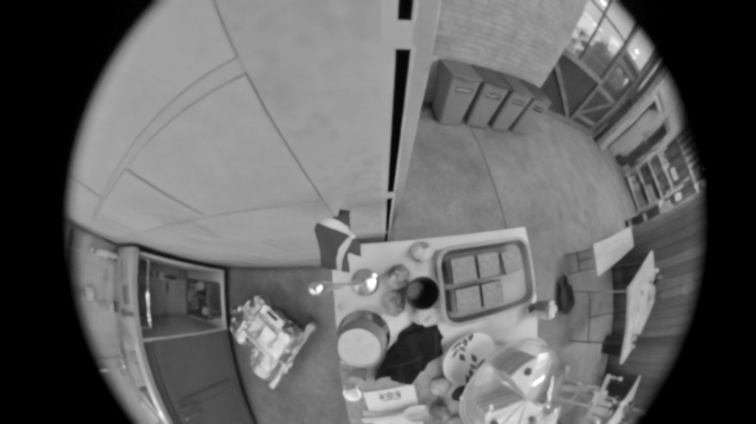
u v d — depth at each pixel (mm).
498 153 1525
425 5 91
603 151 1882
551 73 1192
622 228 1336
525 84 1154
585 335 938
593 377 689
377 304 411
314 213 290
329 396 894
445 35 932
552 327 1022
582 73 917
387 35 62
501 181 1425
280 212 269
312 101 100
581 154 1698
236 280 1124
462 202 1350
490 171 1452
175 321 615
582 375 759
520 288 416
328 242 161
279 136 123
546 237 1275
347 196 244
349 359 215
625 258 912
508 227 1296
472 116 1488
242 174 157
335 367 977
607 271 1143
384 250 451
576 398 641
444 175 1419
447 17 760
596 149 1842
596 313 999
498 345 372
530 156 1551
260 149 131
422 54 154
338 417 829
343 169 183
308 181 196
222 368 684
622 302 828
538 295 1122
